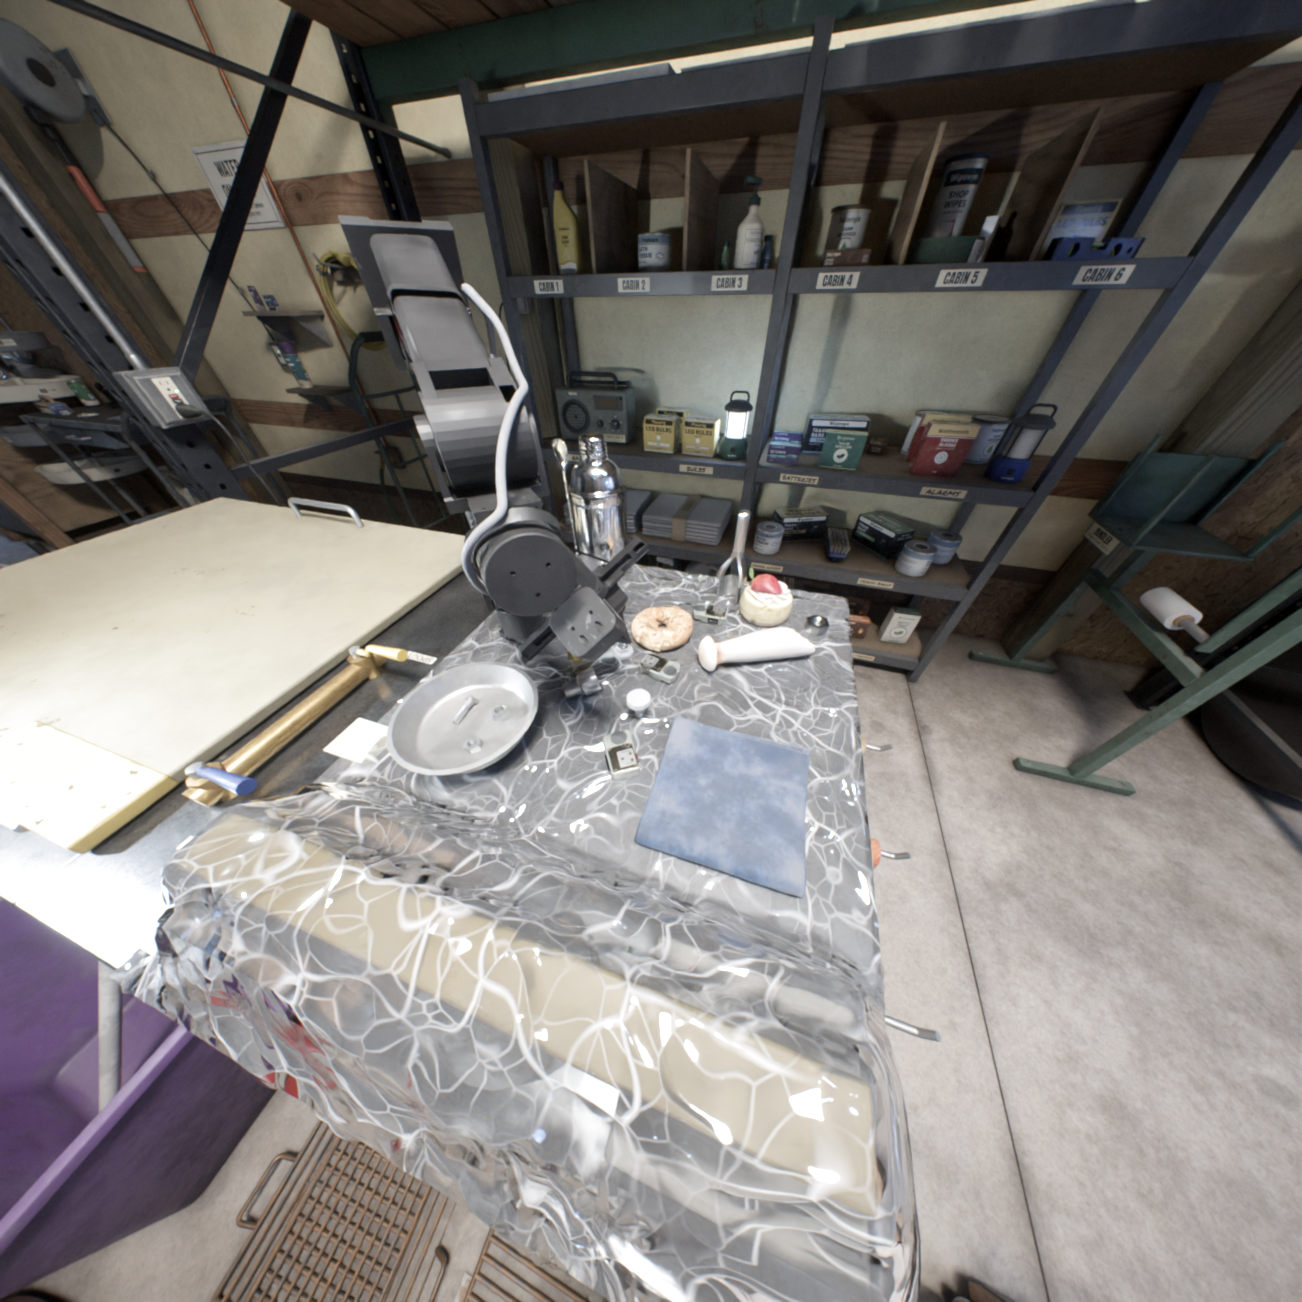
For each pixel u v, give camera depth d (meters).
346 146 1.461
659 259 1.252
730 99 0.860
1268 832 1.237
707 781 0.387
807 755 0.407
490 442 0.247
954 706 1.630
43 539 2.873
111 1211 0.602
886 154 1.103
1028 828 1.251
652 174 1.266
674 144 1.193
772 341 1.111
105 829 0.351
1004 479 1.204
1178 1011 0.927
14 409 2.435
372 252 0.318
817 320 1.376
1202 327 1.133
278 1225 0.707
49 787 0.374
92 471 2.434
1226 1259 0.687
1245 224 1.006
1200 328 1.135
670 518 1.654
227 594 0.627
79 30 1.479
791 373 1.497
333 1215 0.721
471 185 1.422
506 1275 0.675
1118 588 1.358
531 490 0.278
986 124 1.024
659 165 1.249
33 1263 0.530
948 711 1.611
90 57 1.524
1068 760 1.435
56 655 0.519
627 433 1.529
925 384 1.400
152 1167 0.641
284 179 1.591
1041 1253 0.693
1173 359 1.188
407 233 0.317
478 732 0.420
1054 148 0.896
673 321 1.504
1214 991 0.953
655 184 1.279
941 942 1.030
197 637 0.545
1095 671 1.779
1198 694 1.036
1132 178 1.013
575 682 0.468
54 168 1.746
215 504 0.914
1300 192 0.956
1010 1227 0.712
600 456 0.515
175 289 2.069
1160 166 0.963
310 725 0.454
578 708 0.469
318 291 1.822
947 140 1.058
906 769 1.412
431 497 2.470
